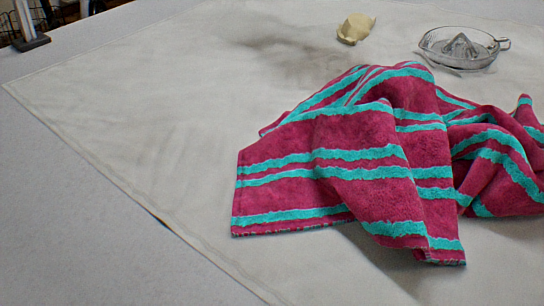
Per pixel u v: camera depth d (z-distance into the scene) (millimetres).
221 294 287
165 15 870
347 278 297
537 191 319
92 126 494
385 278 295
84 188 393
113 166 424
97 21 851
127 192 388
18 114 520
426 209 334
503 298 271
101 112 524
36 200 376
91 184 398
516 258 301
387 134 359
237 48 702
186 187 395
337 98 498
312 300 281
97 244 329
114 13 895
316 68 625
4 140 466
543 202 321
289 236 337
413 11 828
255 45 710
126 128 490
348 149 379
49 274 300
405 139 381
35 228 343
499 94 527
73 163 429
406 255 313
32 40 734
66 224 349
